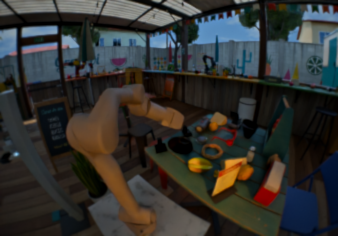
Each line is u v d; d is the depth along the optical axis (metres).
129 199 0.206
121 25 3.811
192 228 0.267
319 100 1.196
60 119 1.011
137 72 2.761
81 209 0.544
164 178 0.938
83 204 0.614
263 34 1.717
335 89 0.883
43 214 0.329
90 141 0.131
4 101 0.202
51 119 0.930
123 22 3.554
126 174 1.097
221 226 0.572
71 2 1.651
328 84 2.296
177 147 0.620
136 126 1.372
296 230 0.190
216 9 2.577
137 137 1.175
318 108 0.956
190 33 8.412
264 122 1.996
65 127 1.042
